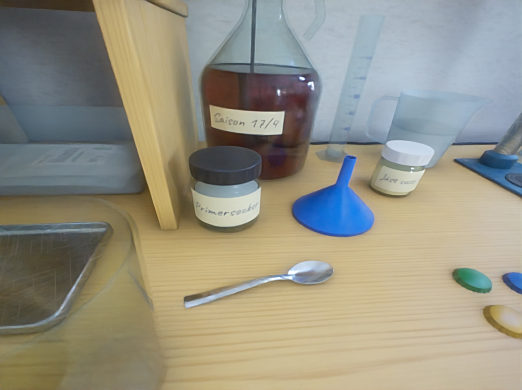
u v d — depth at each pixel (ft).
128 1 0.547
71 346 0.611
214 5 1.379
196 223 1.028
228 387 0.554
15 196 1.134
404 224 1.084
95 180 1.188
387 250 0.943
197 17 1.406
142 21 0.637
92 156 1.248
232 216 0.913
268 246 0.933
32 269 0.788
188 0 1.353
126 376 0.563
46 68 1.493
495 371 0.606
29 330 0.613
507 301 0.776
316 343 0.643
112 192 1.196
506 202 1.279
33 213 1.037
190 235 0.965
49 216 1.025
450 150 1.888
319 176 1.431
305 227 1.037
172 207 0.910
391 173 1.189
